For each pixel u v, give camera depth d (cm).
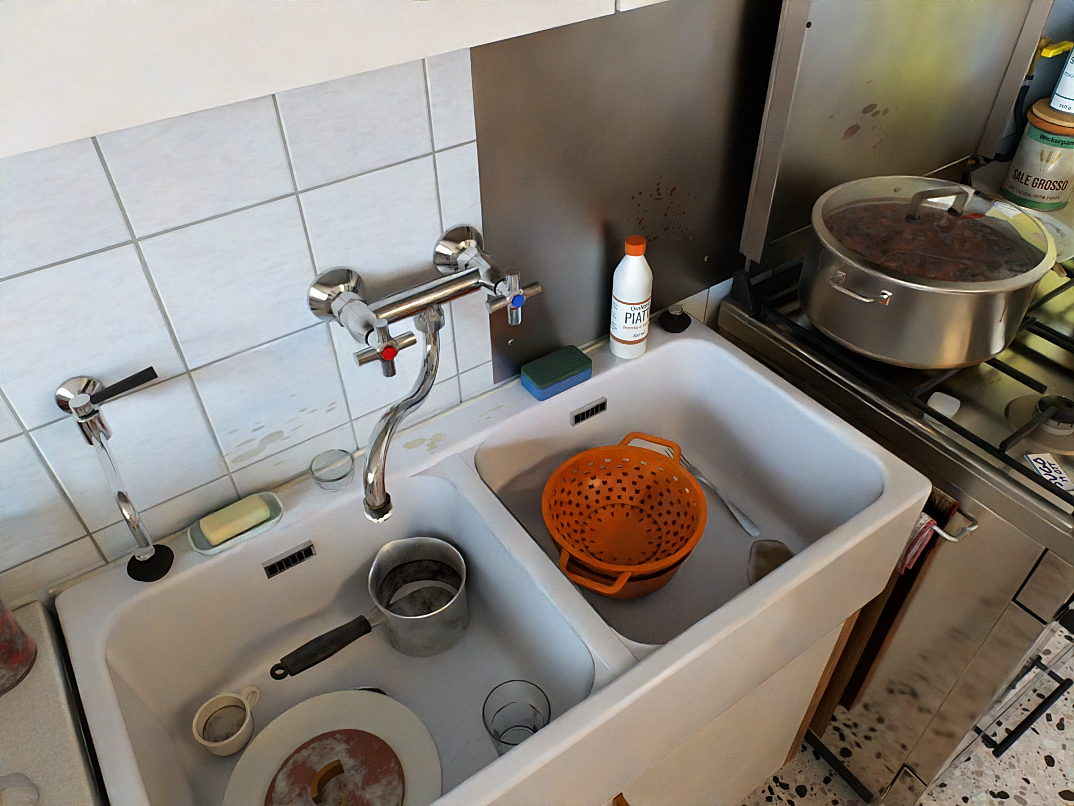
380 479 69.8
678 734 89.1
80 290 69.3
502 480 108.0
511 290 82.2
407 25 40.0
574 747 72.4
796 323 115.3
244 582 91.0
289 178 74.8
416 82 76.8
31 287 66.9
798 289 116.1
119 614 82.6
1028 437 100.6
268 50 36.9
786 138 107.2
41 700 75.2
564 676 87.2
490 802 68.2
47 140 33.7
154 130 65.7
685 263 116.4
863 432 109.5
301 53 37.8
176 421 82.1
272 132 71.4
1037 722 159.1
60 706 74.7
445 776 88.6
